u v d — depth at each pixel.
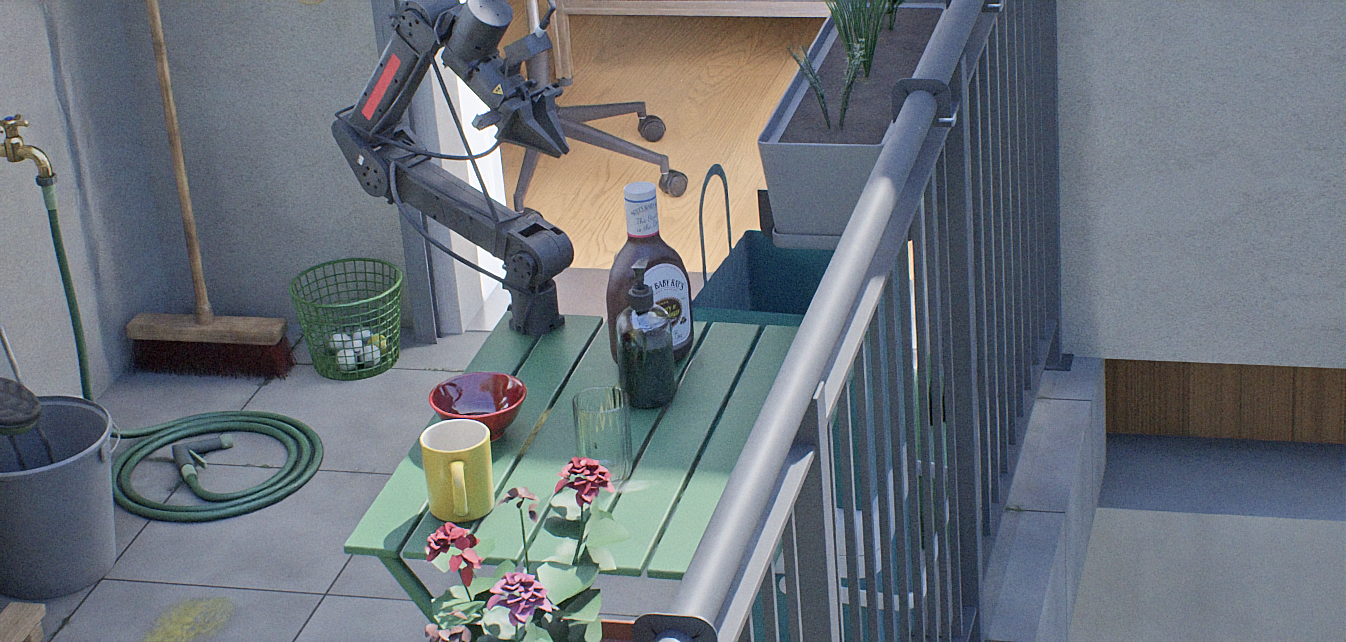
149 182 5.256
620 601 4.266
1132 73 4.652
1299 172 4.653
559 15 6.338
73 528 4.372
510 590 2.113
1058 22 4.645
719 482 3.120
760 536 2.625
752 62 6.463
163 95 4.900
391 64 3.482
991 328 4.122
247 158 5.176
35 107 4.802
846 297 2.906
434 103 5.008
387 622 4.265
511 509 3.095
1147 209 4.754
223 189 5.220
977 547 3.937
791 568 2.758
